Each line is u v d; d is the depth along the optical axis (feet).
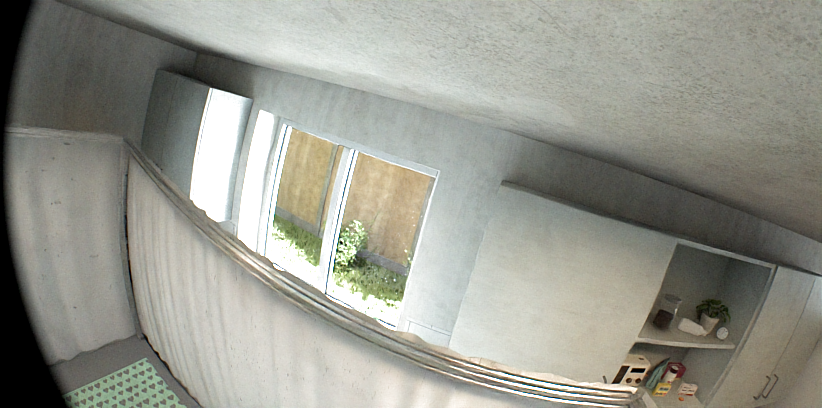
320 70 2.970
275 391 1.612
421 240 3.818
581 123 1.974
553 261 2.665
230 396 1.630
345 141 4.501
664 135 1.504
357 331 1.364
